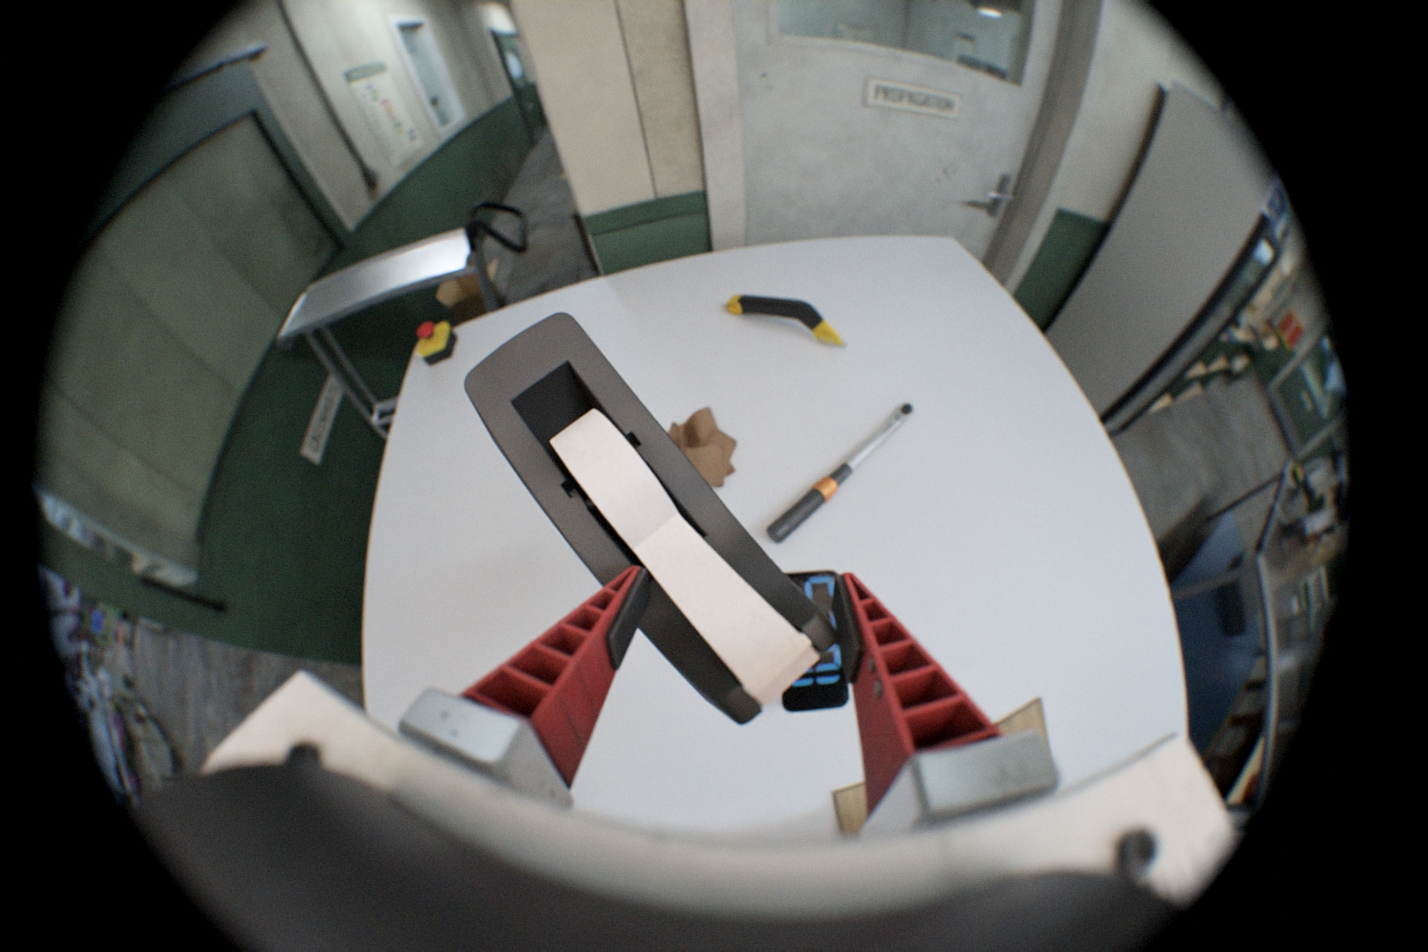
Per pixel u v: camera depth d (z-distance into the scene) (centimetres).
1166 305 49.1
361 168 117.5
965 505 44.3
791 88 51.8
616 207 65.5
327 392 110.2
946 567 41.3
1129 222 50.4
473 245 95.2
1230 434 106.4
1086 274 79.4
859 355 57.0
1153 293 52.8
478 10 192.5
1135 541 35.9
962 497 44.8
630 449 11.2
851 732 34.8
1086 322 87.8
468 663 42.7
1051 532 40.3
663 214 68.5
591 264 222.9
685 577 11.0
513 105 355.0
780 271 68.4
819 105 55.3
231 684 120.0
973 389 52.0
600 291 71.7
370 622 46.2
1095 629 32.7
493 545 49.9
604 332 65.7
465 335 72.6
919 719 5.2
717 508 13.4
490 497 53.4
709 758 35.6
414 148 162.4
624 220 68.1
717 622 9.9
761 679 8.6
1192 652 57.8
